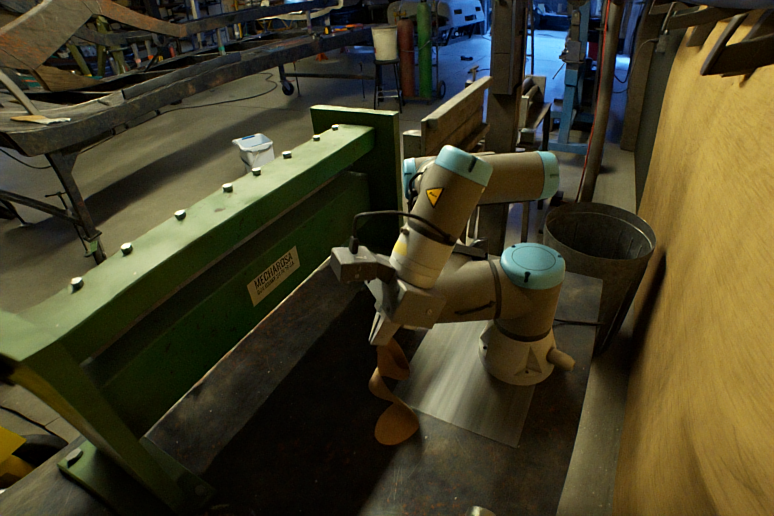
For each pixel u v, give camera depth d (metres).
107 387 0.436
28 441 1.378
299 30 5.341
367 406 0.627
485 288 0.559
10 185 4.116
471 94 1.214
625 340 1.827
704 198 1.101
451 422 0.594
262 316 0.670
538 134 4.148
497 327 0.633
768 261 0.702
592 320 0.743
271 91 6.649
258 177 0.628
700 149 1.238
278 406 0.637
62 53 7.189
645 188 2.476
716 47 0.530
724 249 0.872
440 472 0.533
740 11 1.018
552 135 4.104
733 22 0.519
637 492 1.030
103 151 4.899
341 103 5.672
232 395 0.659
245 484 0.530
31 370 0.308
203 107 6.155
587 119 3.948
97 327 0.386
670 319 1.216
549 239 1.577
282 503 0.507
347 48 9.593
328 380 0.673
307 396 0.650
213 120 5.443
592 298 0.793
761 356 0.658
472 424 0.589
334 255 0.438
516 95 1.595
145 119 6.010
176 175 3.882
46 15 2.373
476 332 0.738
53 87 3.222
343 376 0.678
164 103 2.758
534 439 0.561
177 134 5.061
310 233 0.737
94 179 4.073
